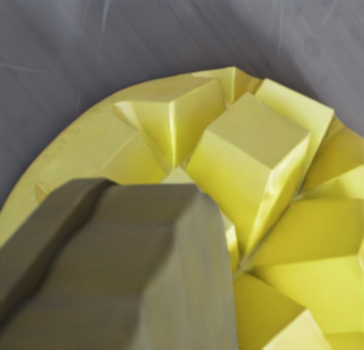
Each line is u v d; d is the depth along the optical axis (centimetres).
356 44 25.2
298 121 22.1
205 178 20.8
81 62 22.4
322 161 23.3
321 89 24.9
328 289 20.7
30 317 10.2
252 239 20.9
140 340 10.1
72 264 11.6
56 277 11.4
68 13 22.2
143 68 23.0
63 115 22.3
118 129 20.6
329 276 20.5
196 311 14.0
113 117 21.0
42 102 22.1
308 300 21.1
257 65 24.2
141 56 23.0
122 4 22.7
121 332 9.8
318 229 21.0
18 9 21.8
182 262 13.5
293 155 20.4
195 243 14.0
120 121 20.7
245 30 24.0
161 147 21.2
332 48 25.0
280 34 24.4
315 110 21.9
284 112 22.1
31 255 11.4
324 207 21.5
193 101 21.2
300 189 22.6
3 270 11.0
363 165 22.2
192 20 23.4
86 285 11.2
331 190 22.4
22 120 21.9
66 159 20.9
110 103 21.6
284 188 21.1
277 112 22.1
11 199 21.4
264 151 20.0
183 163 21.4
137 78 22.9
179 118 21.0
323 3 24.8
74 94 22.4
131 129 20.3
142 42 23.0
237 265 21.1
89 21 22.4
